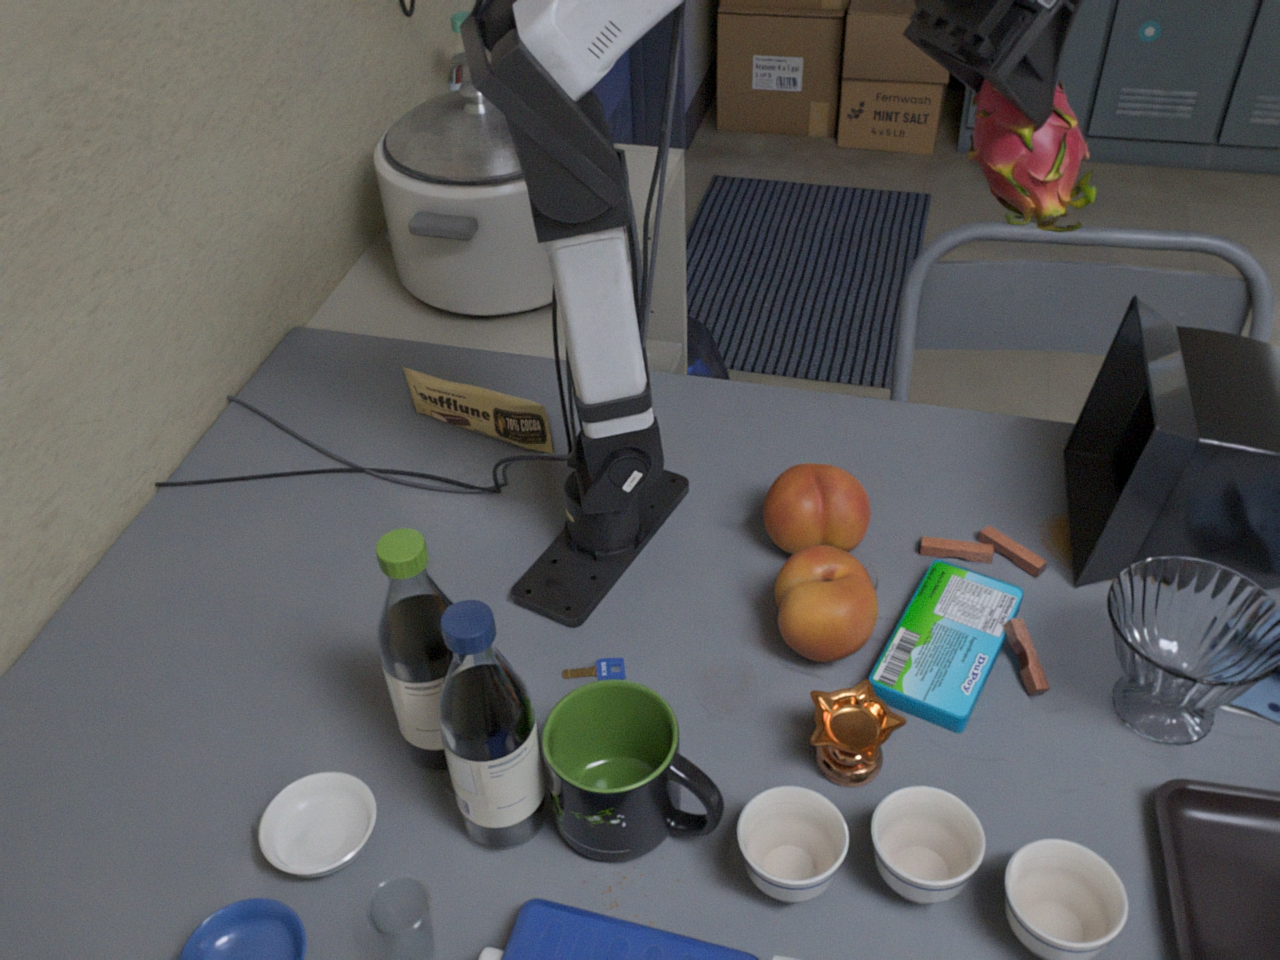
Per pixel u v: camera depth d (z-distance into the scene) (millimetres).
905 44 2958
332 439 1194
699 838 846
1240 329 1373
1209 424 914
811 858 824
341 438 1194
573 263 848
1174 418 905
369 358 1294
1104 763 880
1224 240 1319
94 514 1072
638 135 3125
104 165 1022
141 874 844
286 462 1170
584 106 804
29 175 942
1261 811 836
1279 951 770
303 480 1149
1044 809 854
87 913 824
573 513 1018
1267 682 919
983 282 1402
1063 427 1164
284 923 793
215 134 1167
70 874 846
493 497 1121
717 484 1122
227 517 1114
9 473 965
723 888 817
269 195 1274
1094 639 967
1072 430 1117
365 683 962
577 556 1043
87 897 833
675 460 1150
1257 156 2969
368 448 1181
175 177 1116
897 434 1166
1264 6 2731
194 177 1144
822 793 870
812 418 1189
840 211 2940
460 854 844
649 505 1088
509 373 1264
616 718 862
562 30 737
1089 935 772
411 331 1365
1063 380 2413
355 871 838
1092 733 900
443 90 1664
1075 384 2402
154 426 1137
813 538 1011
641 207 1556
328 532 1094
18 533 984
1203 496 932
